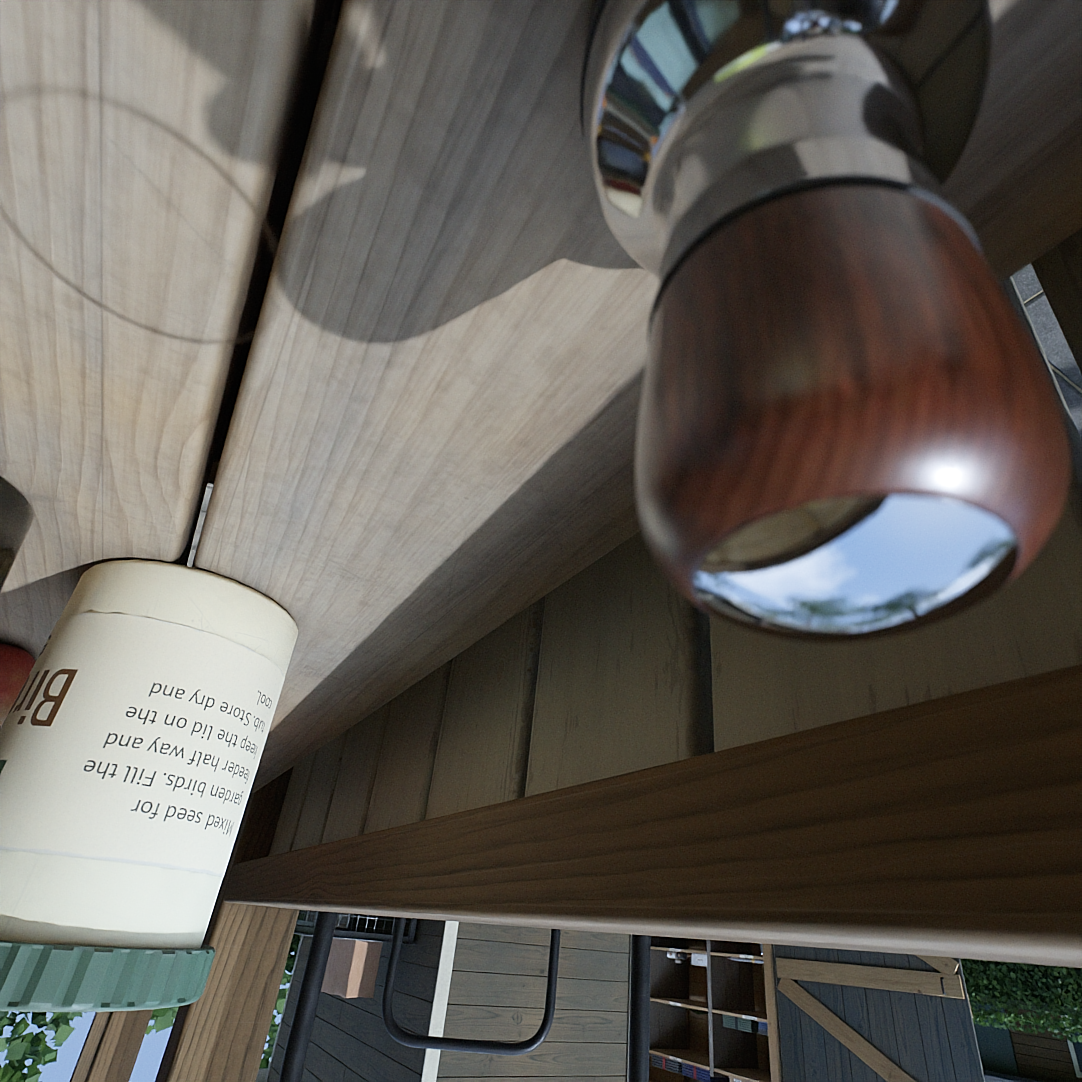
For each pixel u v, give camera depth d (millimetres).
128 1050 1618
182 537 248
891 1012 3802
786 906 132
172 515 229
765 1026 4946
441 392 166
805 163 58
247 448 193
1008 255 122
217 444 259
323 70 176
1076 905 93
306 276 139
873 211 52
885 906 115
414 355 156
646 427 57
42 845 205
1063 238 118
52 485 219
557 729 303
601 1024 3549
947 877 108
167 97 110
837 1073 3821
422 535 227
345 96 108
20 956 188
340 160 117
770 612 54
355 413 175
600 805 197
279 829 784
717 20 72
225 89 108
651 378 59
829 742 136
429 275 136
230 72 106
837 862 126
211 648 252
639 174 85
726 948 5649
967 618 155
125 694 231
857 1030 3856
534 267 133
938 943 110
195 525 283
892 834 118
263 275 286
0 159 122
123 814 217
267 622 275
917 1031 3697
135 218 130
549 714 314
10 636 354
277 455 194
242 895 653
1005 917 99
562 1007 3478
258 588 276
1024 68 97
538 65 102
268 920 768
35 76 109
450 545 231
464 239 129
